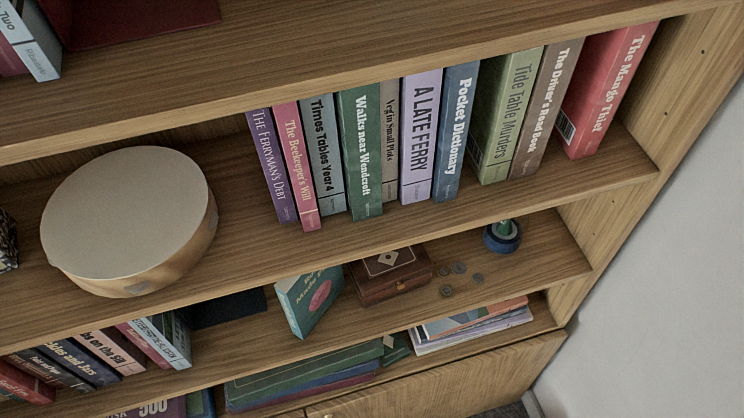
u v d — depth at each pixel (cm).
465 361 111.6
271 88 41.0
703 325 78.6
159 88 41.3
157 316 74.5
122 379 85.1
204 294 62.4
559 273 93.7
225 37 44.7
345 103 50.4
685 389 86.5
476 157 69.3
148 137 73.1
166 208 63.5
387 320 89.5
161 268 60.2
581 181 70.1
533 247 96.9
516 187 69.8
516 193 69.3
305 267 64.1
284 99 42.1
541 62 54.5
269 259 64.6
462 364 111.3
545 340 113.7
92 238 61.3
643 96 70.3
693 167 72.6
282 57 43.0
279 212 65.2
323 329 89.0
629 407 105.1
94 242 61.0
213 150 75.1
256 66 42.5
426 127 57.6
